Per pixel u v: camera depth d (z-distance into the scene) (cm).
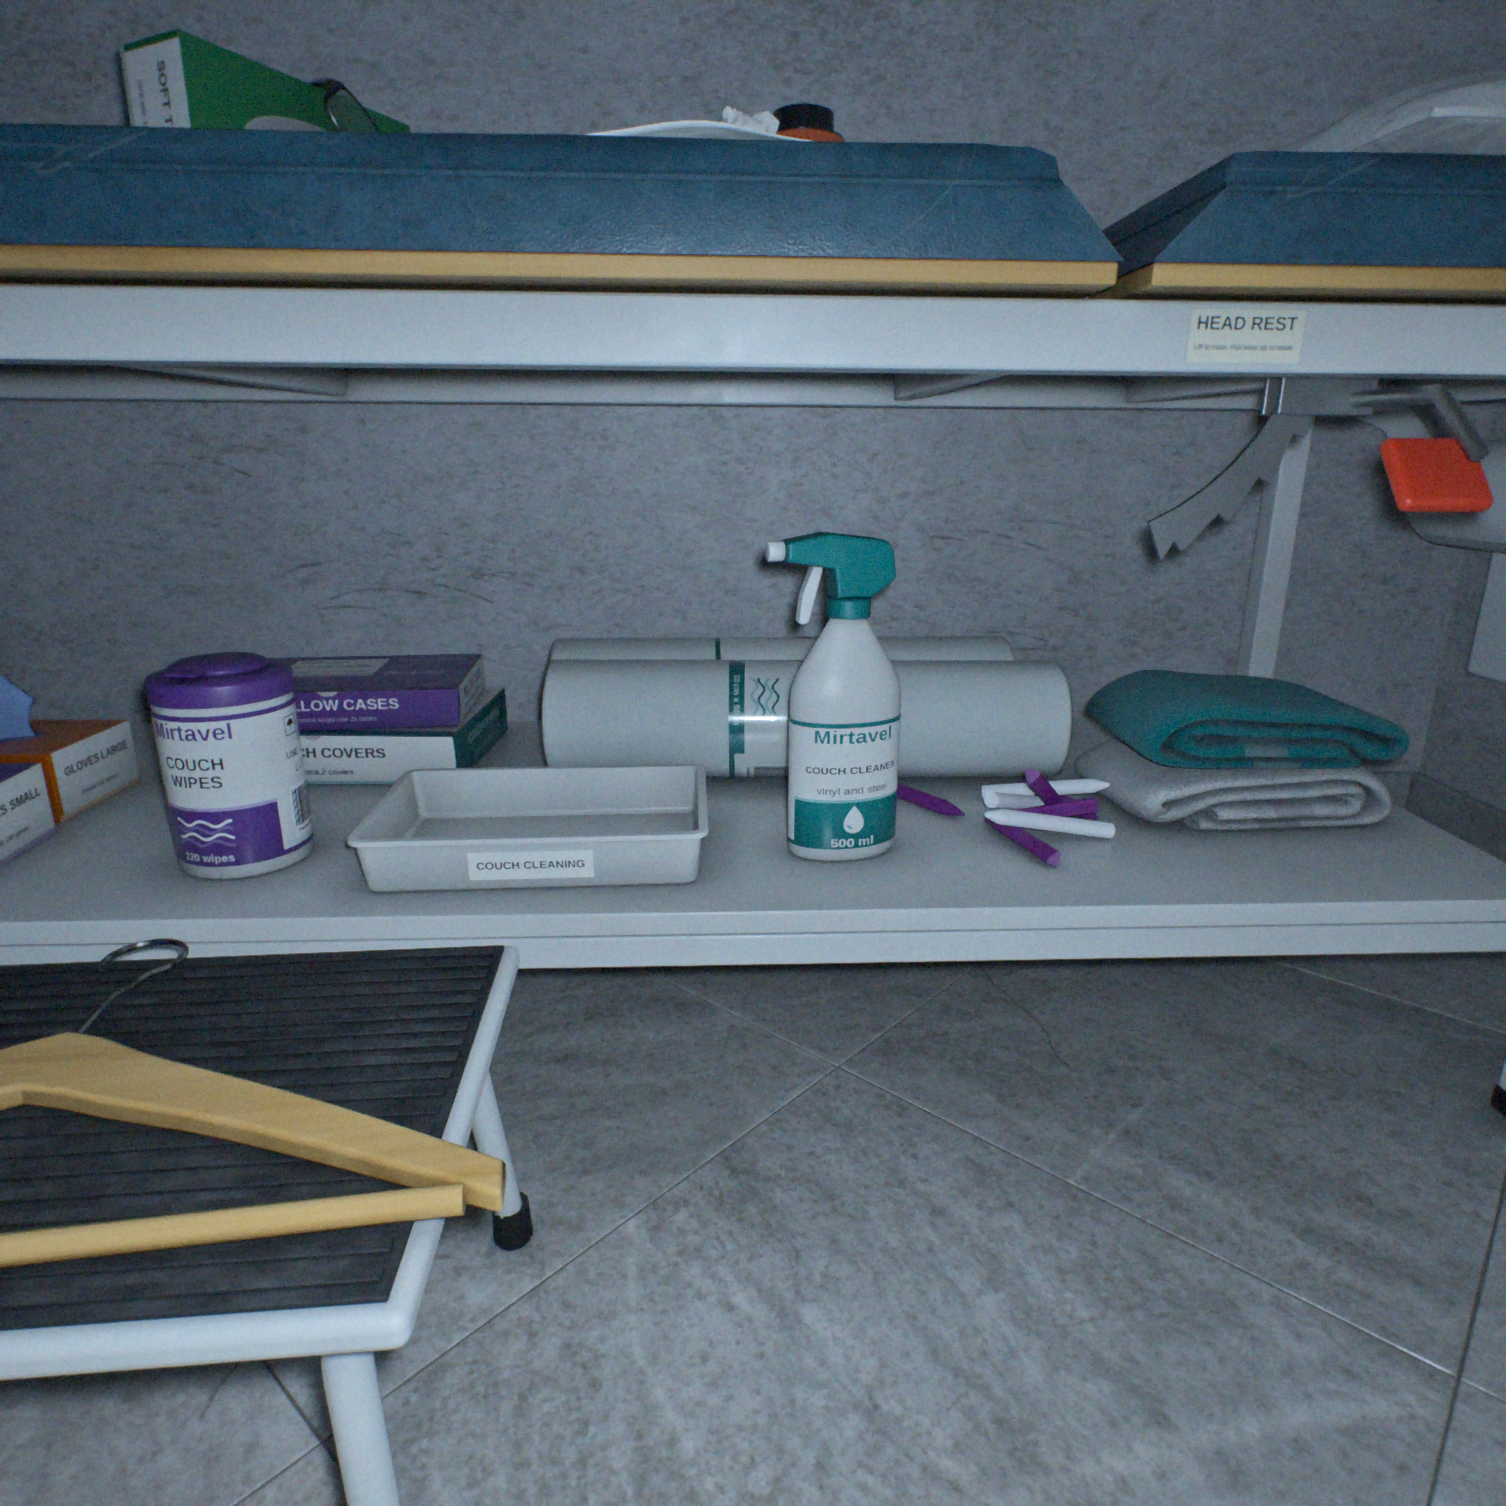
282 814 75.3
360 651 123.6
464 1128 44.8
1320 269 55.8
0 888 72.7
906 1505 50.2
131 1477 51.3
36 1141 42.9
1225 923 71.9
